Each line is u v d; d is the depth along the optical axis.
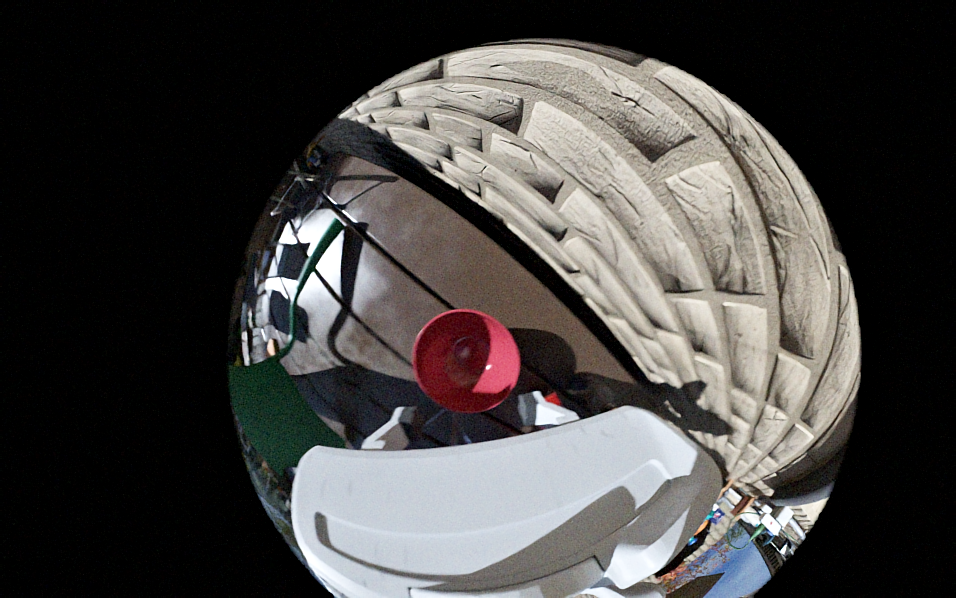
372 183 0.098
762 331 0.076
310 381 0.142
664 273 0.138
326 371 0.156
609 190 0.099
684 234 0.088
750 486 0.276
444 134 0.083
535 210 0.190
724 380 0.176
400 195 0.129
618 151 0.061
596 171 0.088
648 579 1.439
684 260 0.107
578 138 0.063
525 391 0.260
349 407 0.185
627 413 0.091
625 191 0.091
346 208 0.095
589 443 0.071
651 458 0.061
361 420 0.197
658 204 0.083
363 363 0.181
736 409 0.181
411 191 0.133
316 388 0.151
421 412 0.226
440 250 0.176
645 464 0.060
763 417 0.117
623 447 0.069
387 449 0.062
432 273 0.182
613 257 0.178
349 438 0.194
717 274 0.088
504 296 0.215
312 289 0.111
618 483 0.054
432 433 0.240
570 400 0.288
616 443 0.071
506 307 0.220
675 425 0.746
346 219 0.108
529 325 0.234
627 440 0.072
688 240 0.090
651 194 0.079
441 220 0.163
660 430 0.075
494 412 0.257
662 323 0.213
